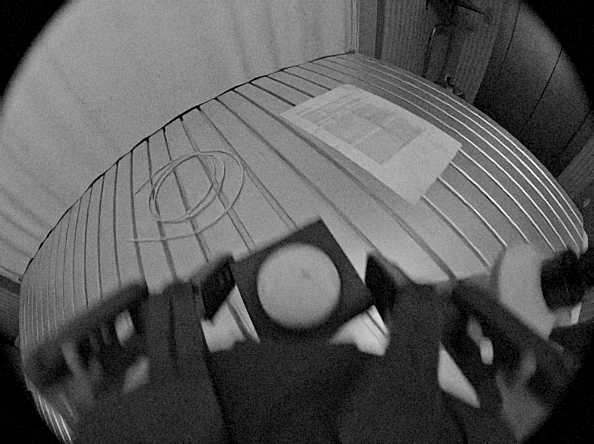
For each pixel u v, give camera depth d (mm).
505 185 227
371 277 96
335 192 254
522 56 596
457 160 261
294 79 446
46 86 138
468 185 236
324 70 464
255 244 233
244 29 356
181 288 63
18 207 206
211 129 370
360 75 432
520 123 1024
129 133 380
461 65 1198
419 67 1020
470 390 116
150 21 218
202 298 73
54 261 269
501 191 223
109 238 270
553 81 452
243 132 345
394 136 297
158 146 379
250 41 390
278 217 246
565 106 461
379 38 702
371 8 543
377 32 668
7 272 197
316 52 507
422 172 255
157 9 204
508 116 1112
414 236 221
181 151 349
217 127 370
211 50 356
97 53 189
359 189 253
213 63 385
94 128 301
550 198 197
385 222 226
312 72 462
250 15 326
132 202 311
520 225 191
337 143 299
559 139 676
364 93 377
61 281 239
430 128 303
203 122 392
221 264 92
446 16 688
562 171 739
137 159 373
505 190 224
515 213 201
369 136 302
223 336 185
